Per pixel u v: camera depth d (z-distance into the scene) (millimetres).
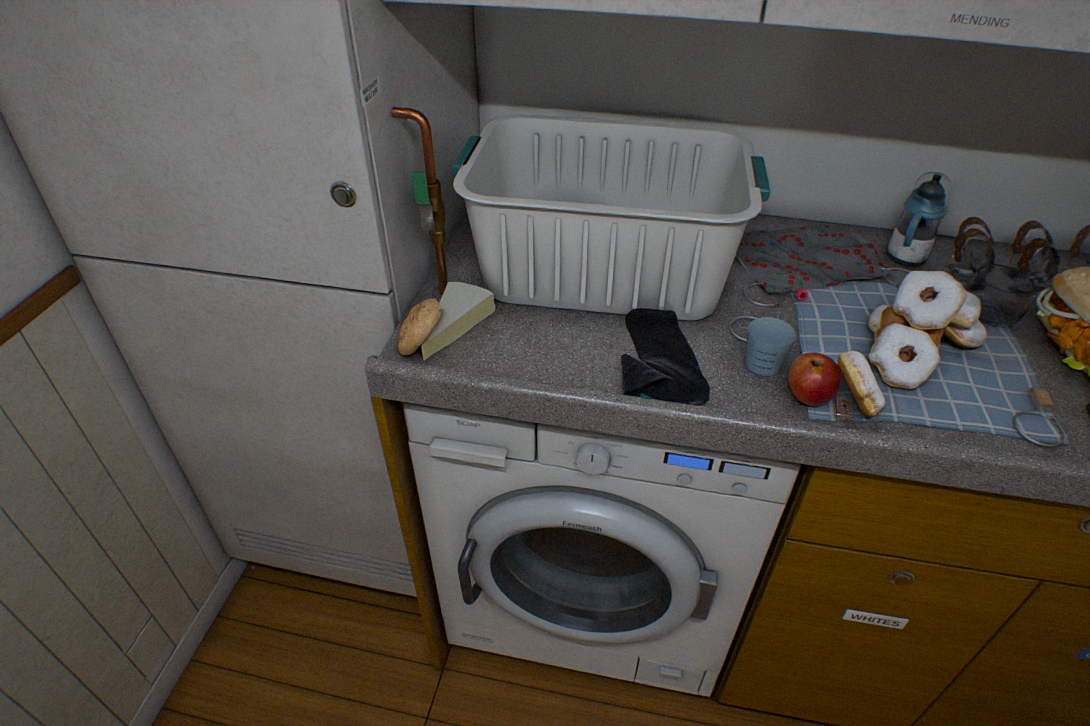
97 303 1177
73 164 987
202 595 1609
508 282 1058
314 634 1643
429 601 1397
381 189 937
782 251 1219
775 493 995
